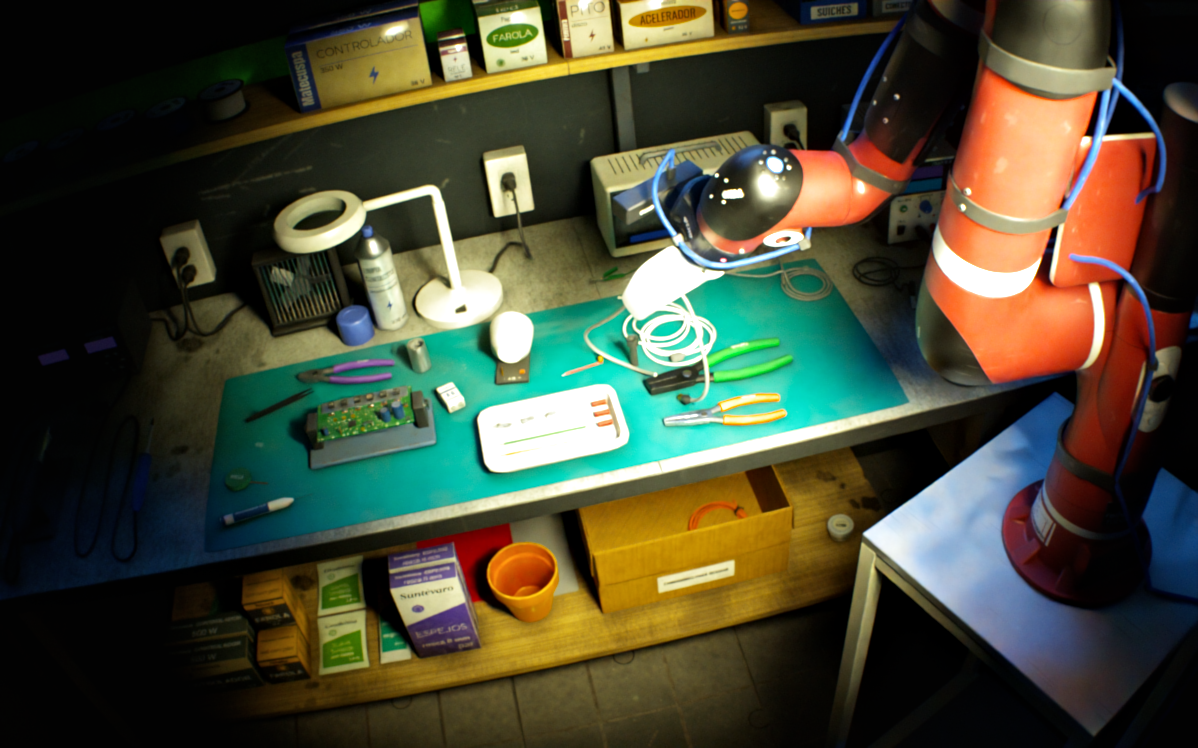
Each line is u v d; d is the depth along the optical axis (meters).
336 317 1.585
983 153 0.739
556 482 1.313
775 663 2.022
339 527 1.289
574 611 1.986
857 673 1.368
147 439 1.390
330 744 1.968
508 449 1.365
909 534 1.163
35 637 1.354
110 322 1.522
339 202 1.505
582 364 1.491
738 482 2.202
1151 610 1.017
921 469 2.391
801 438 1.325
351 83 1.341
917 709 1.746
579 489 1.301
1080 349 0.917
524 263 1.722
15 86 1.420
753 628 2.098
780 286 1.589
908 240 1.648
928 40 0.837
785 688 1.971
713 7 1.446
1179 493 1.142
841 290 1.568
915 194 1.587
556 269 1.696
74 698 1.471
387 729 1.990
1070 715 0.937
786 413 1.364
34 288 1.652
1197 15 1.761
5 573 1.262
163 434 1.476
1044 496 1.071
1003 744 1.537
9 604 1.236
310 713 2.032
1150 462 0.949
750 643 2.069
